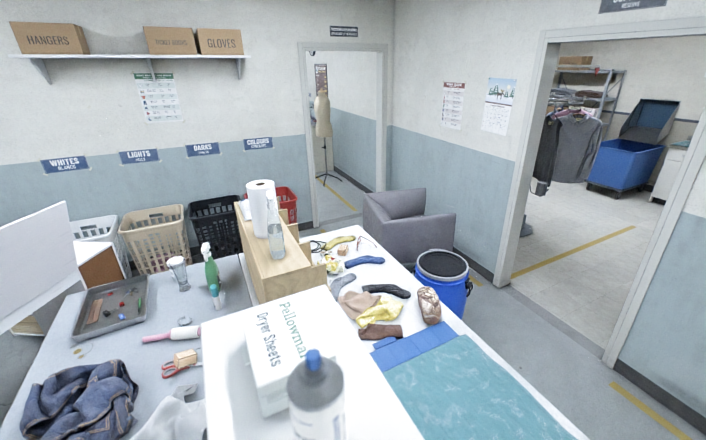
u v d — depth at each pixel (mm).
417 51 3415
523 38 2338
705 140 1591
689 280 1764
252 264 1399
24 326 2384
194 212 3416
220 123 3224
